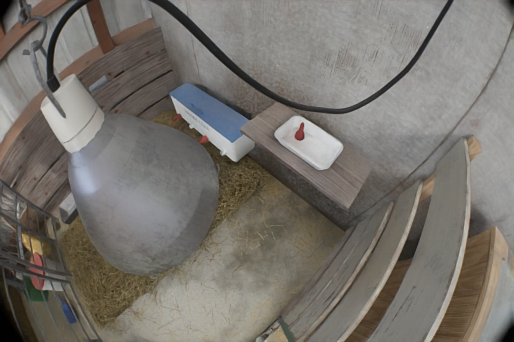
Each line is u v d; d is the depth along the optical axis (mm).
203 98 1001
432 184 408
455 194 234
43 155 691
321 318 415
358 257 551
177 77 1340
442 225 230
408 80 343
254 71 737
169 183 200
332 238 1050
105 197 146
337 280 552
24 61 314
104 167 143
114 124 158
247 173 1193
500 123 164
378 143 542
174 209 201
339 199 534
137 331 648
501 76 110
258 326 765
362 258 516
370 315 466
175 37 952
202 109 948
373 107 478
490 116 187
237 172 1180
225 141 882
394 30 283
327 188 554
